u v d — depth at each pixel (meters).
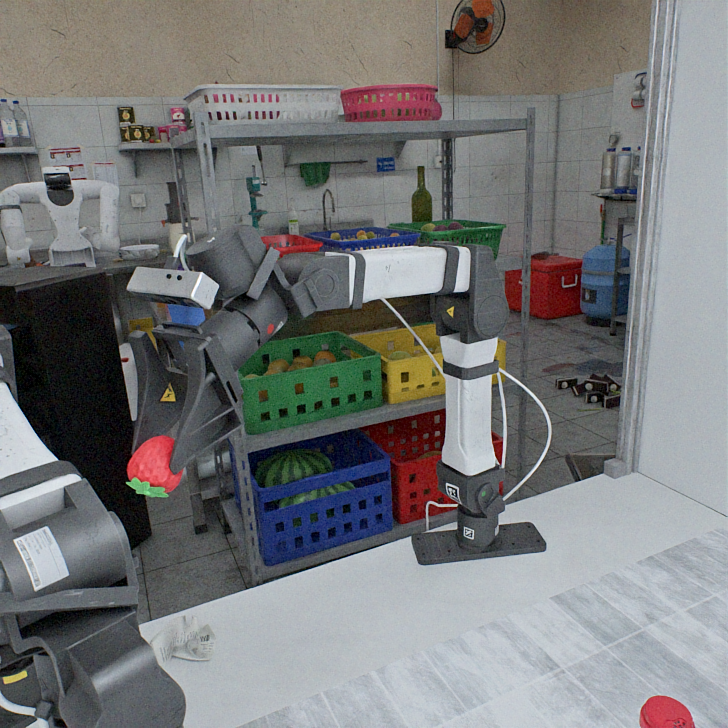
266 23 4.211
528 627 0.784
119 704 0.345
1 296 1.742
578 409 3.273
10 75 3.711
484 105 5.030
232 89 1.549
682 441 1.052
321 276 0.653
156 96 4.055
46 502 0.416
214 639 0.783
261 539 1.880
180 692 0.371
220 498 2.255
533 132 1.849
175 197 4.257
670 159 0.981
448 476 0.895
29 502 0.406
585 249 5.301
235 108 1.570
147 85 4.018
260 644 0.780
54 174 3.117
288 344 2.138
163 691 0.363
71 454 1.942
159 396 0.605
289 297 0.649
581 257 5.360
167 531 2.341
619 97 4.696
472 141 5.070
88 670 0.345
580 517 1.018
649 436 1.115
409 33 4.630
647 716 0.561
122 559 0.405
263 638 0.789
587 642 0.754
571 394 3.485
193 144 1.729
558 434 2.989
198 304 0.541
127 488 2.185
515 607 0.821
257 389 1.753
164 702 0.364
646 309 1.059
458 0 4.718
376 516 2.110
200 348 0.539
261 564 1.900
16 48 3.689
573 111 5.165
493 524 0.918
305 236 1.959
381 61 4.598
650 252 1.021
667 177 0.991
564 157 5.349
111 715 0.342
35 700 0.684
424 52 4.715
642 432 1.128
